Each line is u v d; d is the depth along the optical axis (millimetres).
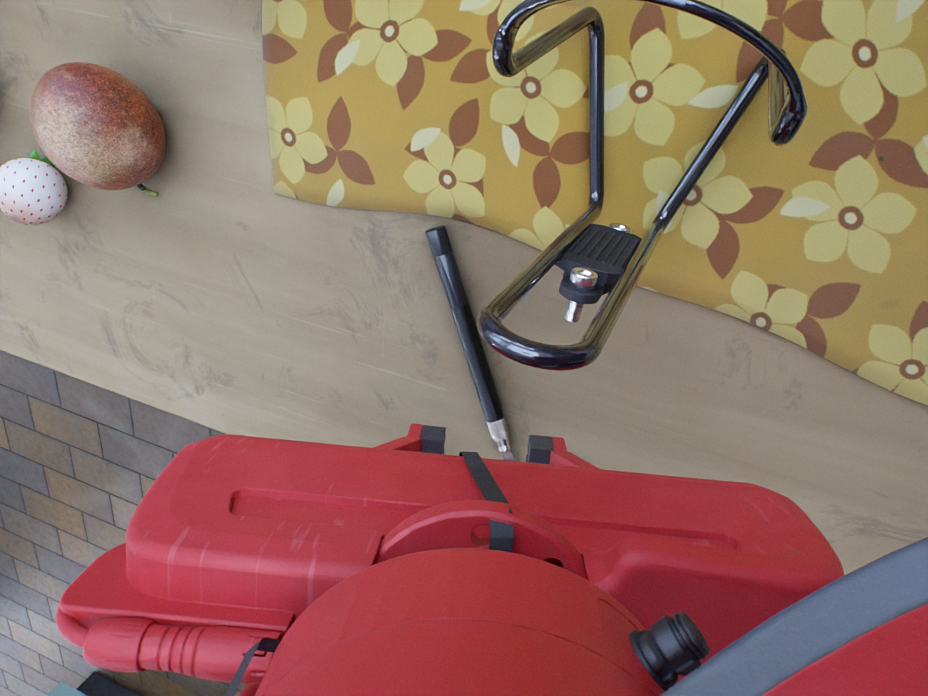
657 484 226
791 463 308
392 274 345
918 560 51
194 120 351
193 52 335
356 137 320
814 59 243
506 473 224
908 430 284
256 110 335
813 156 255
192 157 361
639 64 264
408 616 115
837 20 236
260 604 171
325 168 333
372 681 102
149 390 450
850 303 271
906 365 273
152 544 172
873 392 283
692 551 169
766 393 300
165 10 331
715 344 299
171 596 171
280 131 333
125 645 156
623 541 172
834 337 278
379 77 304
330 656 112
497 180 303
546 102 282
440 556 131
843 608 51
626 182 283
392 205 327
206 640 157
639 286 299
